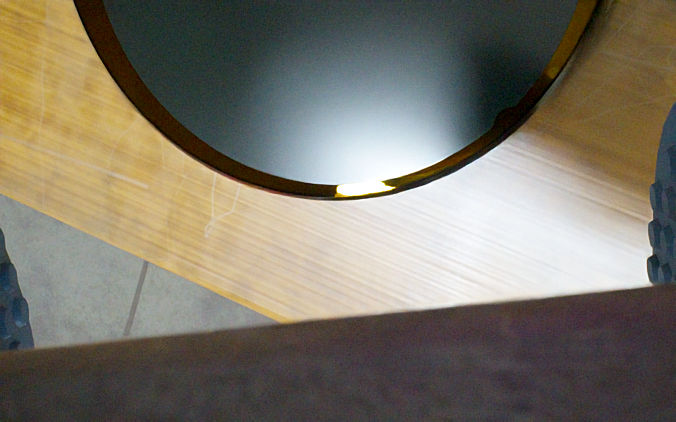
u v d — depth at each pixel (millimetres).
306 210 216
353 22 187
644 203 194
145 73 203
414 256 211
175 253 228
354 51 188
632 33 190
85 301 1329
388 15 185
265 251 221
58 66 230
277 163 197
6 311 106
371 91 189
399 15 185
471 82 182
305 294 220
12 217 1343
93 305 1326
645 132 192
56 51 229
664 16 188
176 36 199
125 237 232
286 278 221
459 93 183
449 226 207
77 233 1315
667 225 104
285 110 195
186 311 1284
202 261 226
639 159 193
